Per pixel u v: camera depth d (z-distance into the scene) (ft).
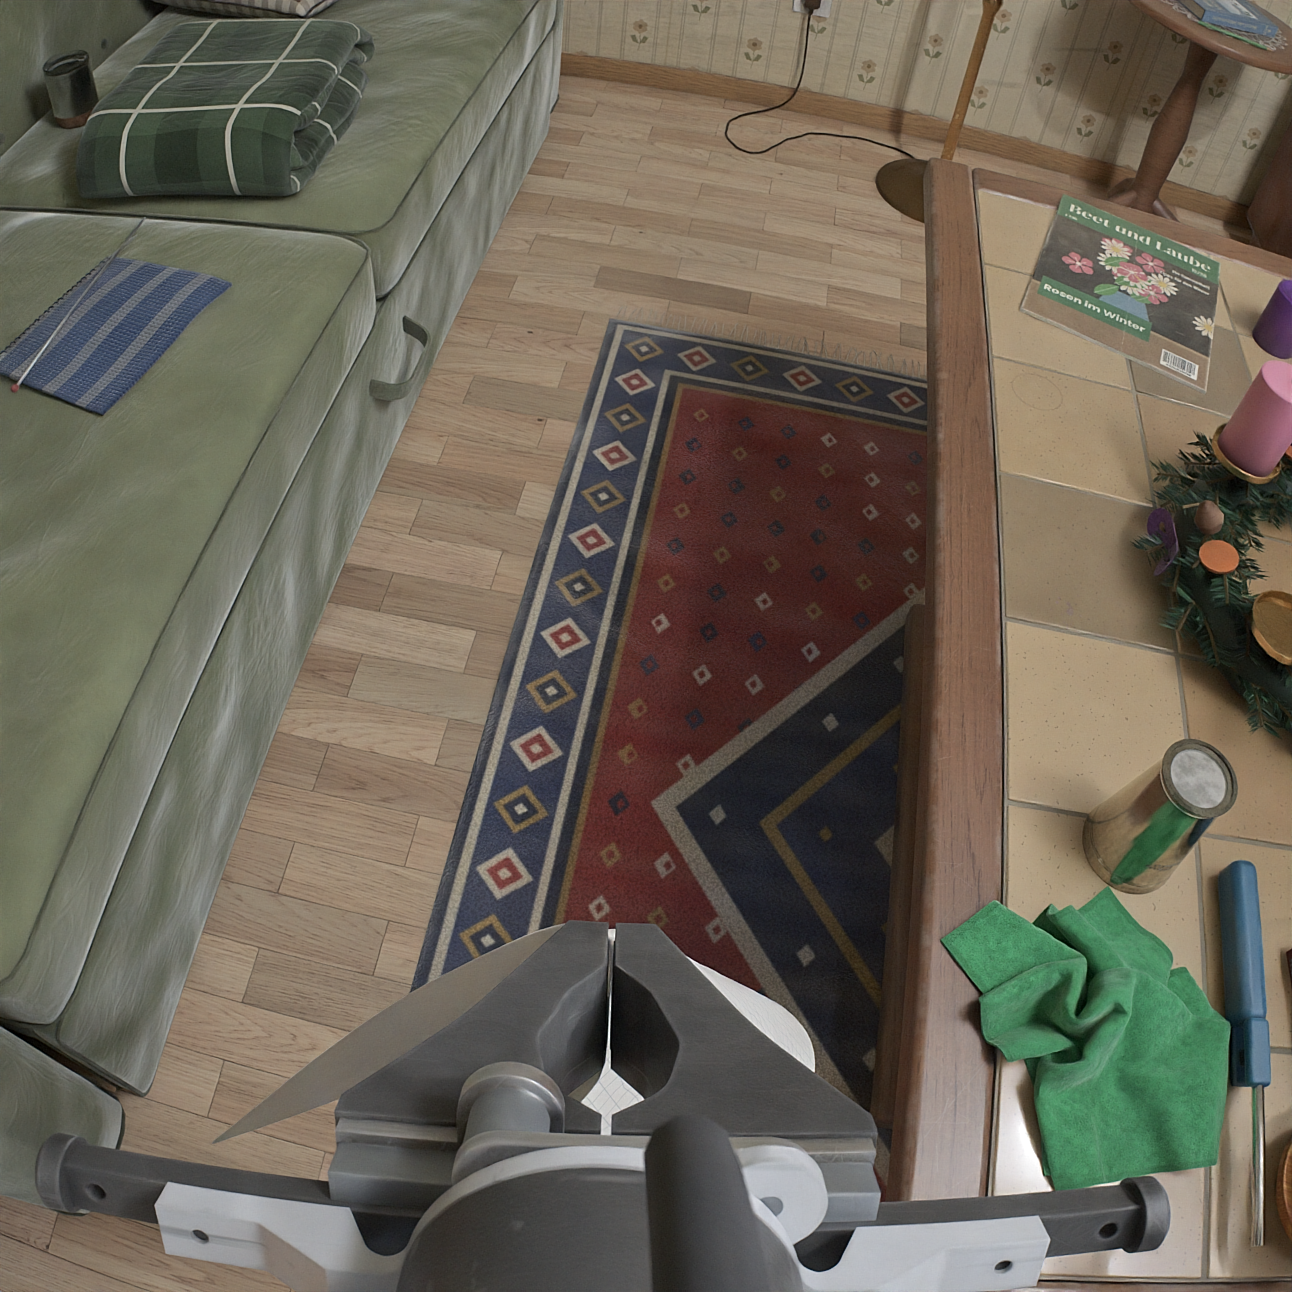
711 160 7.254
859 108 7.689
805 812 4.468
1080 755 2.493
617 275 6.373
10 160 4.340
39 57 4.534
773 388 5.896
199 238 4.027
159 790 3.239
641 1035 0.684
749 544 5.246
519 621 4.872
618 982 0.703
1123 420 3.203
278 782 4.321
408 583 4.947
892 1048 3.783
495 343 5.924
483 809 4.337
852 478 5.566
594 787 4.443
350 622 4.796
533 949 0.899
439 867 4.194
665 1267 0.171
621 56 7.674
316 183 4.287
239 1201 0.465
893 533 5.381
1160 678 2.647
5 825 2.578
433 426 5.520
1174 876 2.330
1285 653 2.426
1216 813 2.035
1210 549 2.666
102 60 5.117
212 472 3.347
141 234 4.029
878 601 5.127
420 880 4.155
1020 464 3.030
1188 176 7.563
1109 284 3.609
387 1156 0.494
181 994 3.774
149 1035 3.352
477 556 5.071
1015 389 3.219
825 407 5.852
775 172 7.244
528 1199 0.399
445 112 4.755
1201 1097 1.953
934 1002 2.123
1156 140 6.486
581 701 4.666
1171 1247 1.846
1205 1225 1.877
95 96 4.485
